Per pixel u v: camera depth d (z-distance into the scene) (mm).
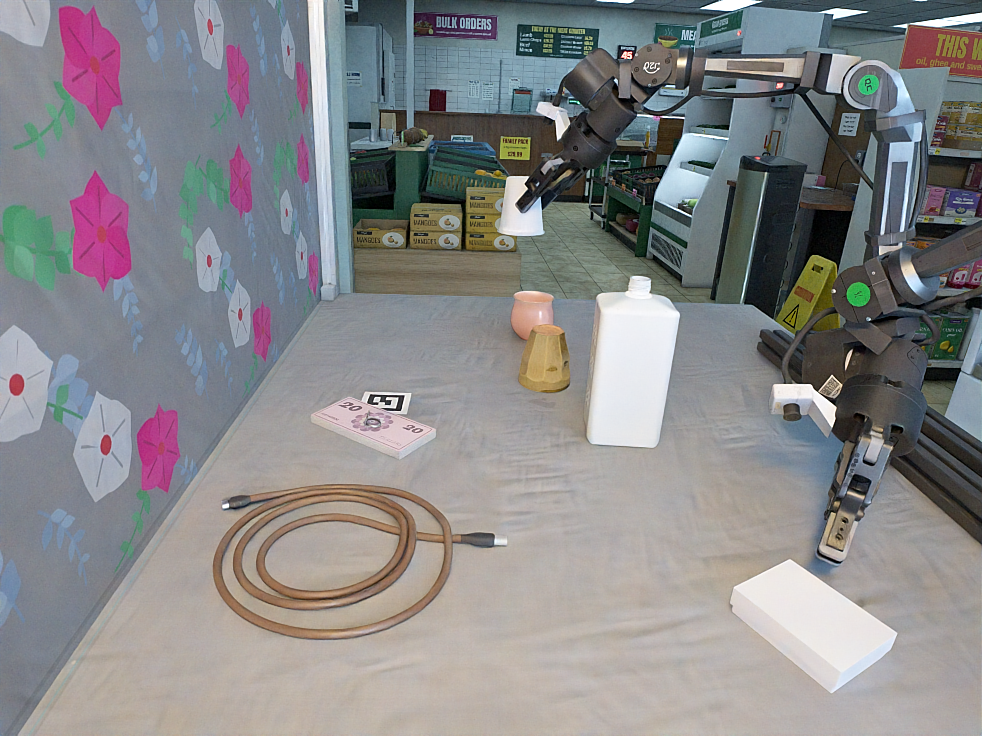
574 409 873
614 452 768
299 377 935
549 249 5976
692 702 441
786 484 714
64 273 440
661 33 11220
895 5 8984
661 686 454
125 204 521
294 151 1057
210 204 705
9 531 387
